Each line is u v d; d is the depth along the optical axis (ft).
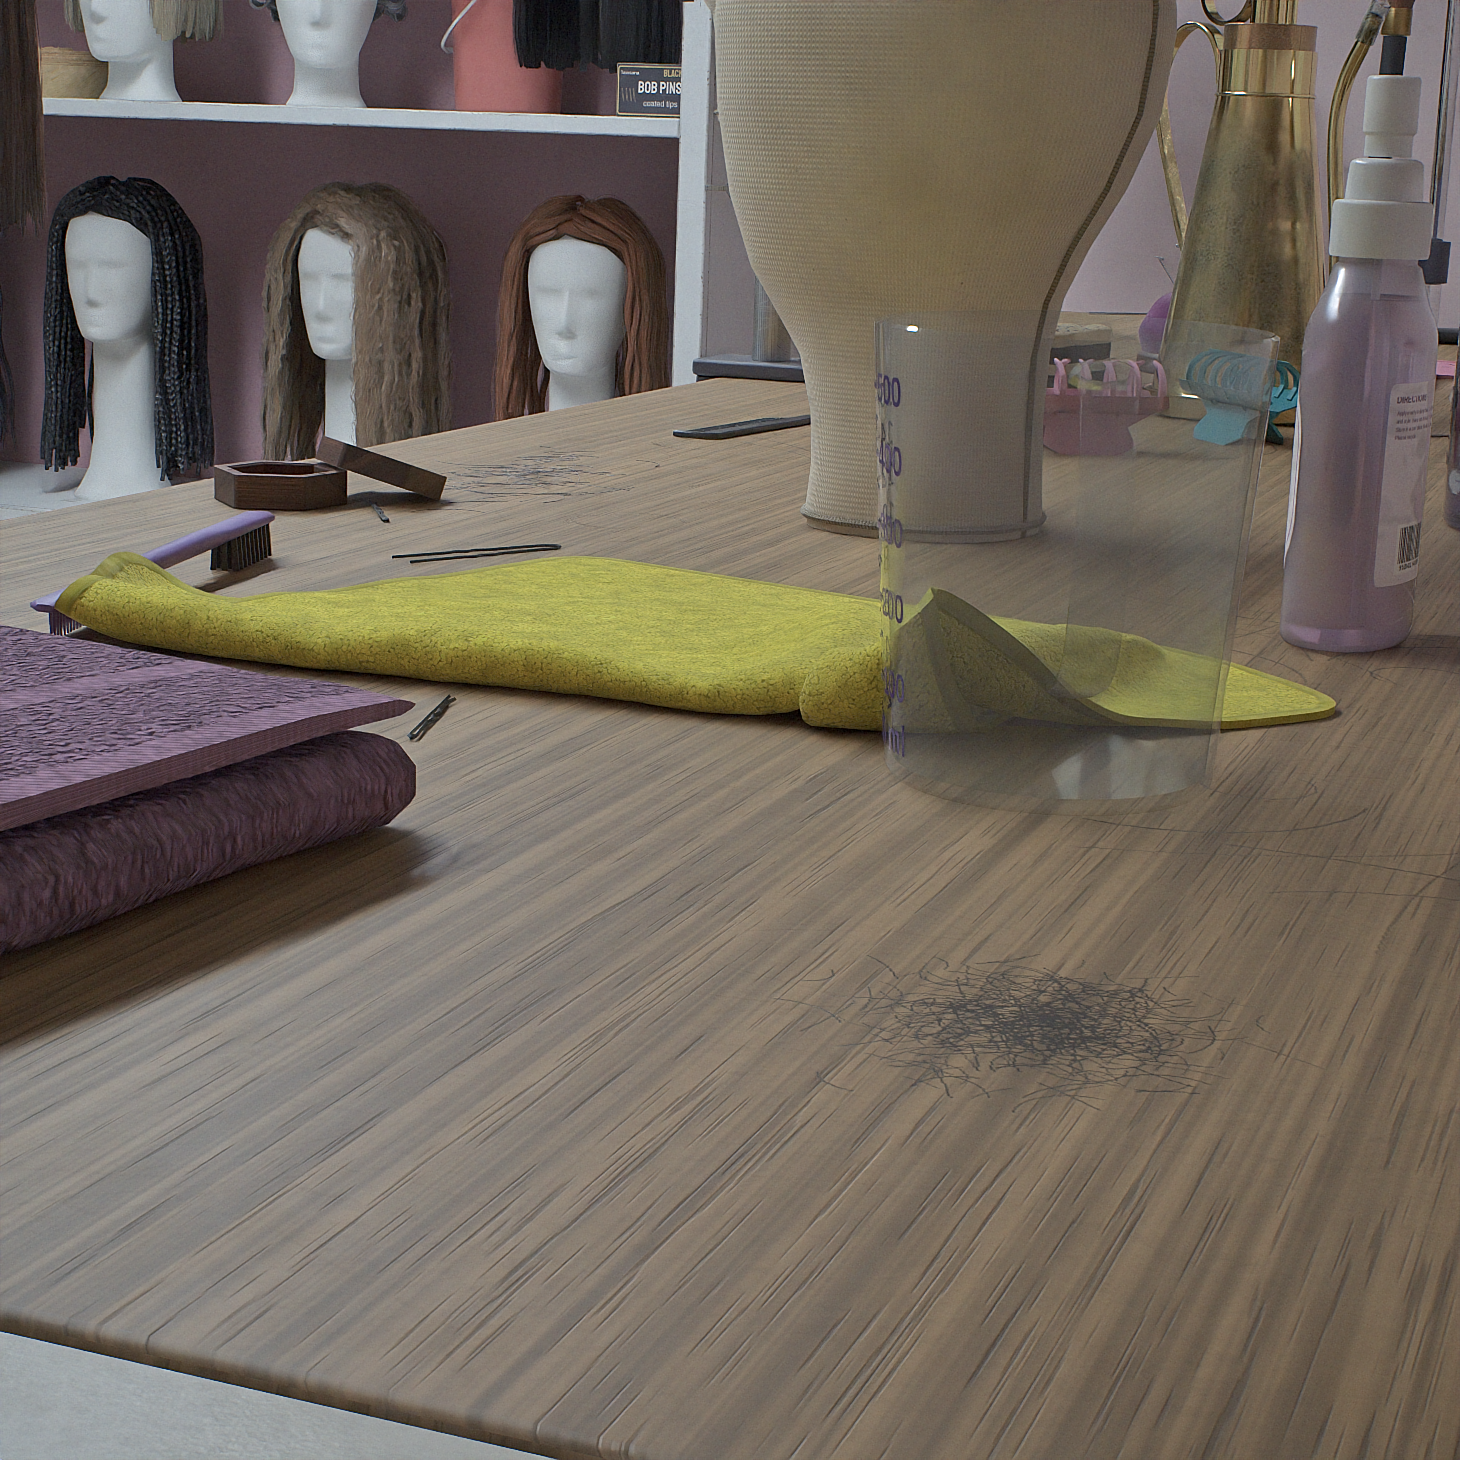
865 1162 1.305
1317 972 1.634
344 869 1.783
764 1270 1.176
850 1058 1.451
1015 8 3.077
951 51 3.101
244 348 13.345
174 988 1.528
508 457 4.037
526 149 12.568
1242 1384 1.084
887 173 3.181
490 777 2.049
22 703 1.756
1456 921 1.754
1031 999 1.554
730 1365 1.084
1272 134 4.856
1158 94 3.240
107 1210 1.216
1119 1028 1.517
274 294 12.010
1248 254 4.877
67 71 12.609
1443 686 2.535
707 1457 1.008
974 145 3.136
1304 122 4.876
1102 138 3.177
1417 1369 1.103
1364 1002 1.579
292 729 1.756
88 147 13.448
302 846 1.793
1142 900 1.777
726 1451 1.013
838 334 3.324
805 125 3.220
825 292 3.311
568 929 1.667
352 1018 1.488
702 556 3.157
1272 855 1.902
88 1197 1.229
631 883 1.774
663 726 2.246
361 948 1.614
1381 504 2.643
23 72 8.275
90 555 3.010
